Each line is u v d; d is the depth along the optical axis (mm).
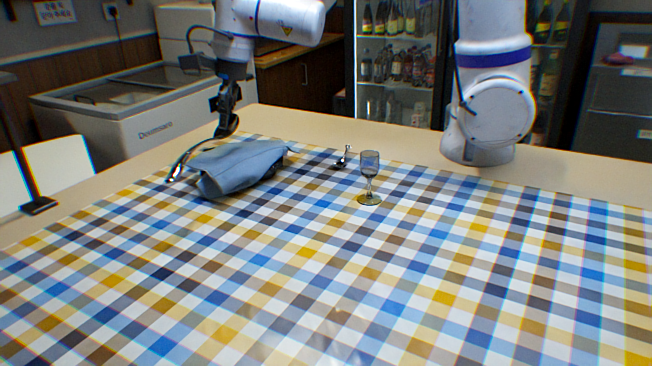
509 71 902
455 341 656
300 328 692
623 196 1004
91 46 2293
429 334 670
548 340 651
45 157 1658
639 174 1093
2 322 730
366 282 780
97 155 1901
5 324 726
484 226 919
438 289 757
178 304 751
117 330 704
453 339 660
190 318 720
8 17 1943
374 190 1075
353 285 775
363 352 645
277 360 639
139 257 873
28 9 2005
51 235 957
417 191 1062
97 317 731
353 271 808
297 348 657
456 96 1001
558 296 730
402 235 903
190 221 984
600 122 2190
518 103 912
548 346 641
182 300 759
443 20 2464
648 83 2047
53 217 1026
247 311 729
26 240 944
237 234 931
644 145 2138
